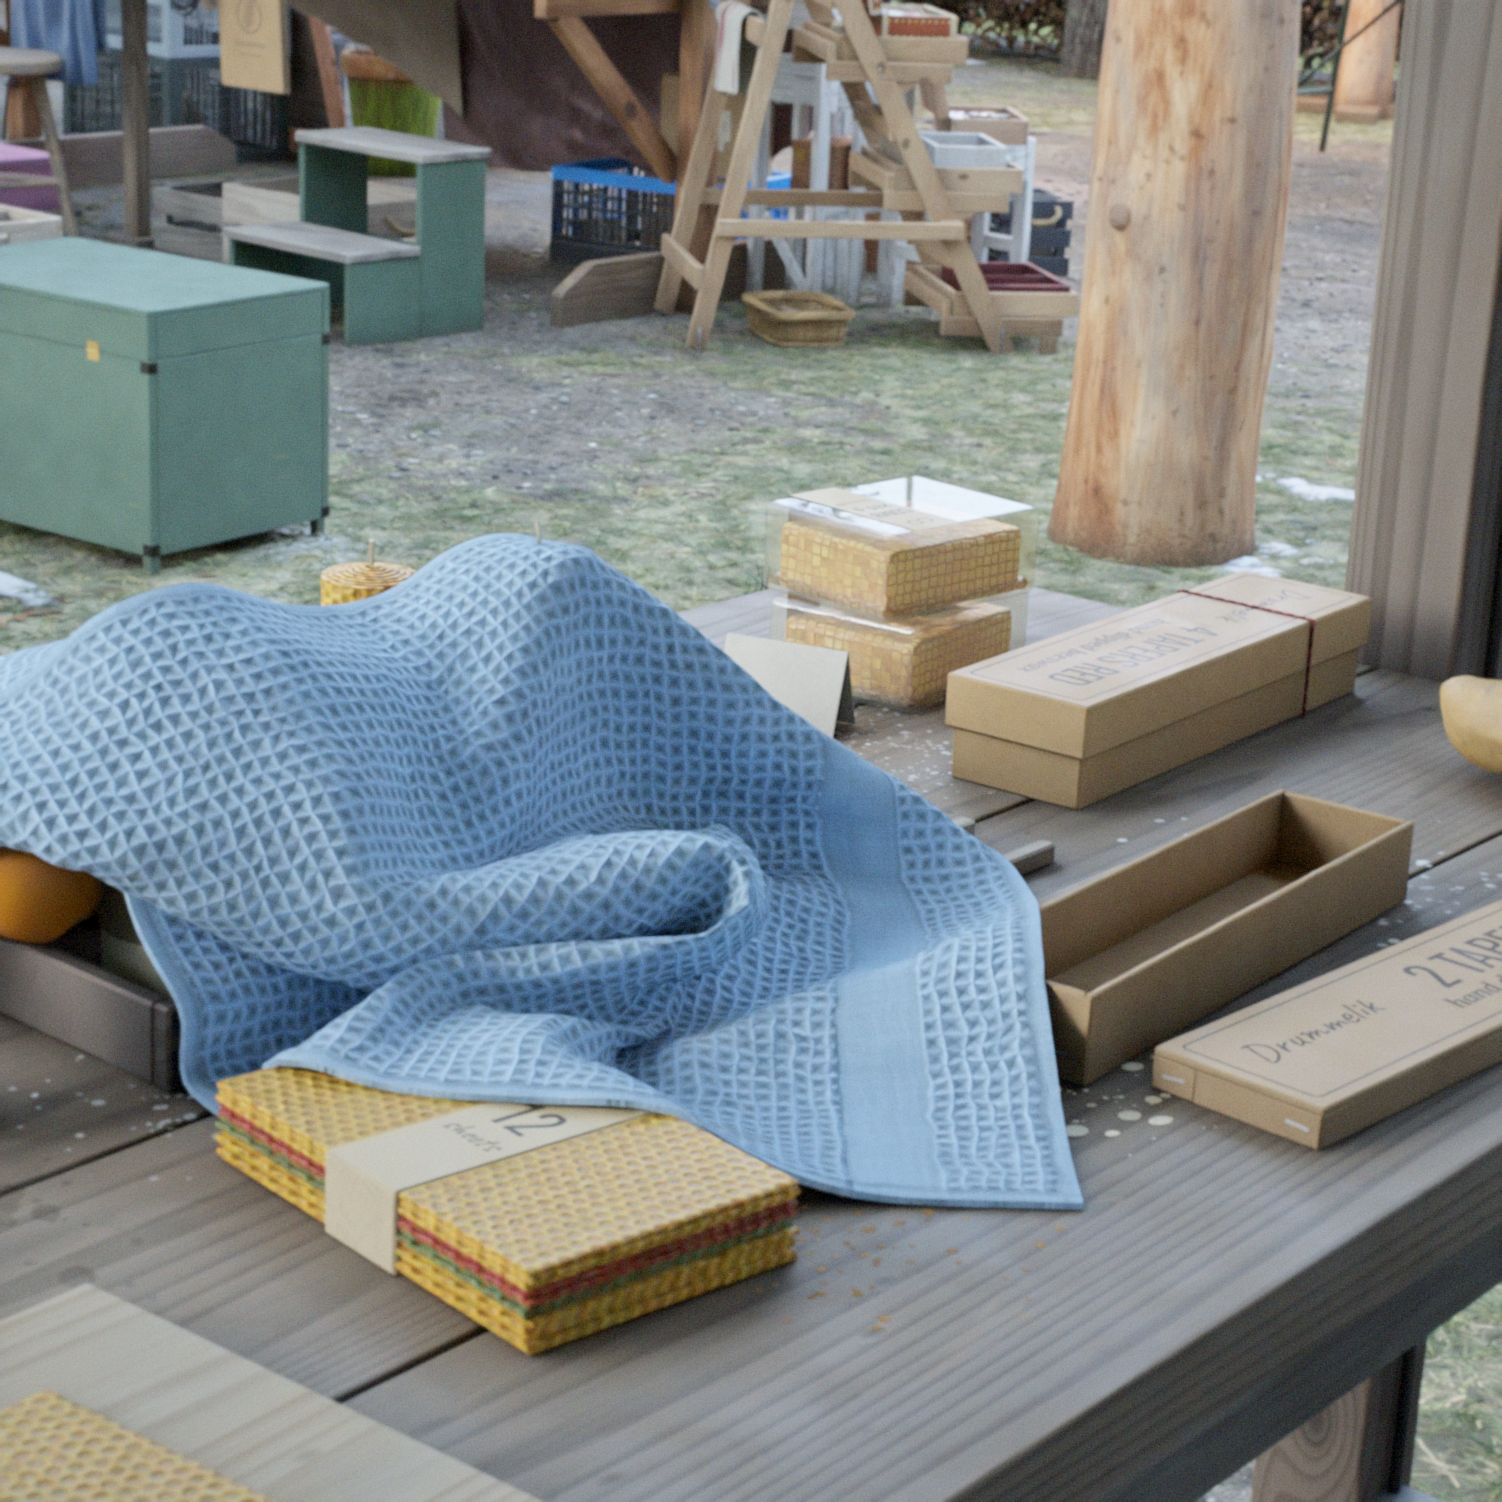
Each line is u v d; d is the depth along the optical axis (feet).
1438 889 4.249
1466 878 4.296
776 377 21.266
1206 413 16.543
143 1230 3.130
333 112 30.344
